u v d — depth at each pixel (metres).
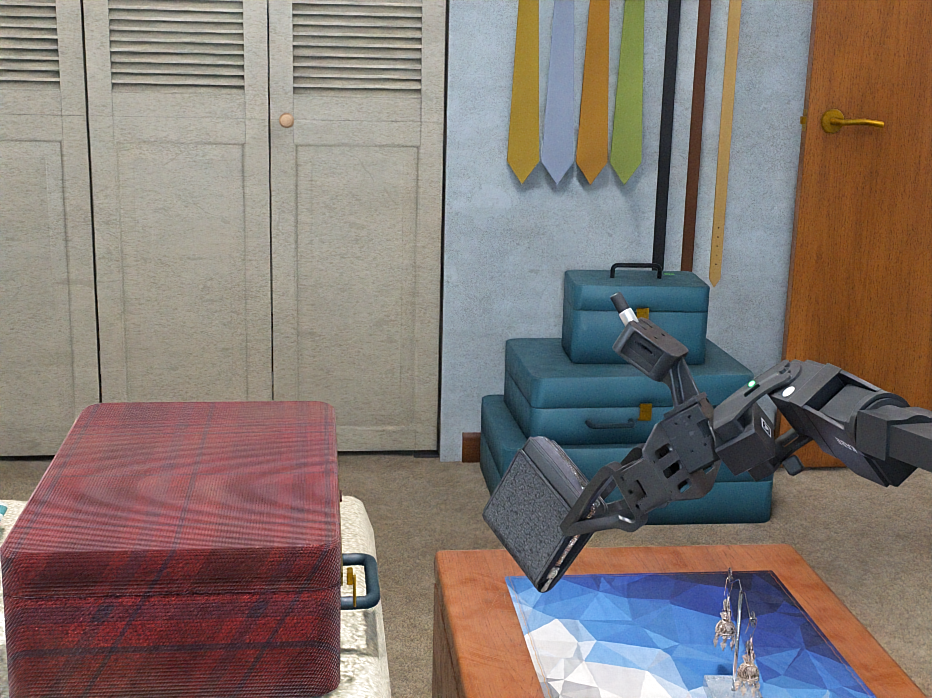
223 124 3.349
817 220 3.427
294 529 1.200
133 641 1.163
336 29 3.334
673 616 1.475
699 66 3.376
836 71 3.335
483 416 3.482
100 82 3.290
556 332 3.549
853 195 3.421
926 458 0.789
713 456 0.983
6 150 3.310
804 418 0.923
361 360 3.545
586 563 1.614
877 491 3.468
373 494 3.345
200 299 3.454
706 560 1.633
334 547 1.173
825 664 1.375
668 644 1.409
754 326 3.609
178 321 3.462
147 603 1.156
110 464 1.359
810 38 3.336
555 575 1.057
